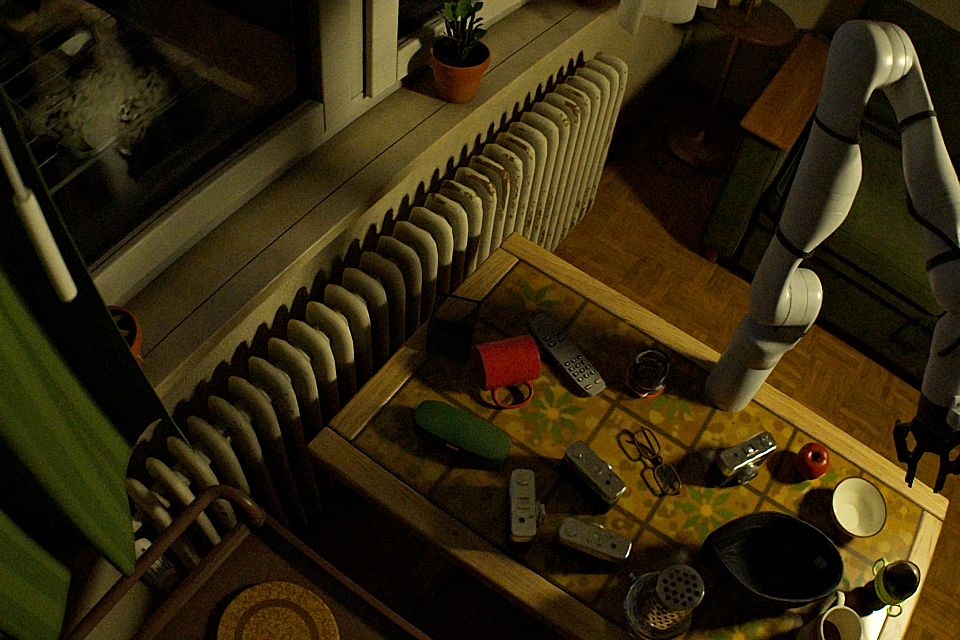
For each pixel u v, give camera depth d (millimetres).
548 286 1478
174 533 995
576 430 1300
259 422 1251
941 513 1260
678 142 2766
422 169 1553
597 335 1422
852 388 2229
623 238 2485
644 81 2607
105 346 784
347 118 1394
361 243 1501
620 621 1109
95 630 1311
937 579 1861
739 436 1324
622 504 1227
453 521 1180
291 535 1063
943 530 1956
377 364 1545
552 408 1321
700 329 2299
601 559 1118
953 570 1879
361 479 1205
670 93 2984
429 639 997
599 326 1434
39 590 719
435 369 1342
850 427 2143
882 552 1207
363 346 1413
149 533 1337
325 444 1233
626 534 1196
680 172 2715
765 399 1375
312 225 1255
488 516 1193
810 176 969
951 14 2107
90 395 794
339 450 1230
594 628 1098
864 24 815
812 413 1367
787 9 2507
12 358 535
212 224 1217
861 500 1246
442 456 1246
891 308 2089
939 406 878
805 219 1004
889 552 1207
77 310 721
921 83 837
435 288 1551
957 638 1752
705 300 2369
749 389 1287
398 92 1485
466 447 1211
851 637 1044
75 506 668
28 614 686
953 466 931
